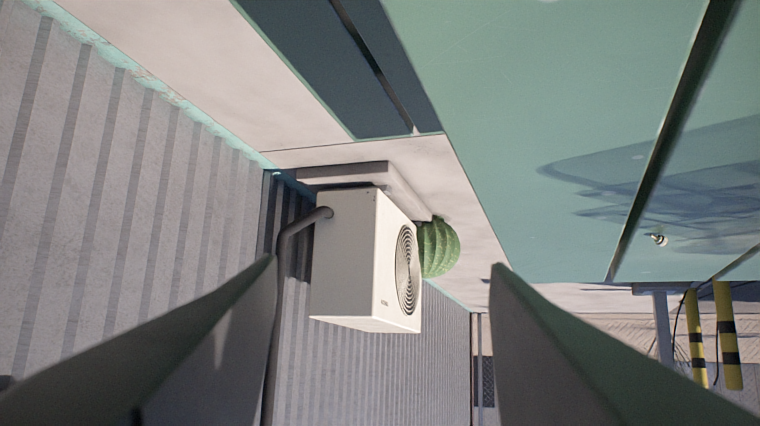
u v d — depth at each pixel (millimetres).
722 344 4038
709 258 690
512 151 388
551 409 92
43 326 1408
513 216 545
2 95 1335
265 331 128
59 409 68
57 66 1488
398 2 237
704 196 465
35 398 71
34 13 1429
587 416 78
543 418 96
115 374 77
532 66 282
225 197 2210
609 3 233
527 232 602
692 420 71
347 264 2350
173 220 1904
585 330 97
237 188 2256
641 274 809
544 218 547
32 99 1390
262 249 2425
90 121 1585
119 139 1687
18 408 68
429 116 980
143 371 78
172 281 1880
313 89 903
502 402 122
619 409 72
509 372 117
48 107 1455
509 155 396
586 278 858
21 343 1341
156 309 1803
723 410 73
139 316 1725
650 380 80
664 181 434
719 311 4093
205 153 2098
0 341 1299
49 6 1412
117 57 1635
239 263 2275
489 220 563
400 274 2624
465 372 7168
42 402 70
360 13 706
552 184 451
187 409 85
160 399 76
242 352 111
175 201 1919
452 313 6519
